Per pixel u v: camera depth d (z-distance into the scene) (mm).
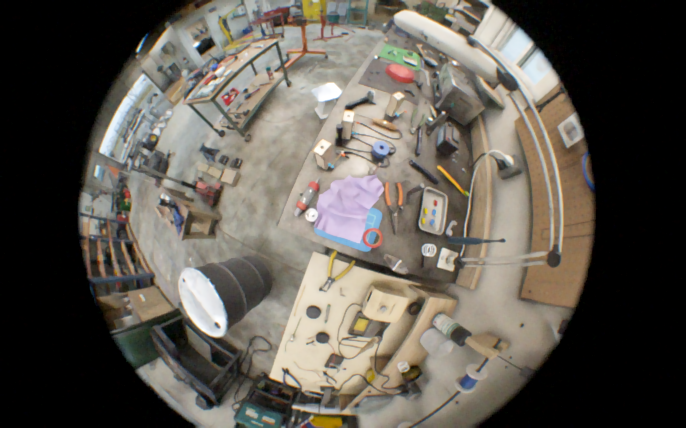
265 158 1428
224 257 1266
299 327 516
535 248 137
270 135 1472
